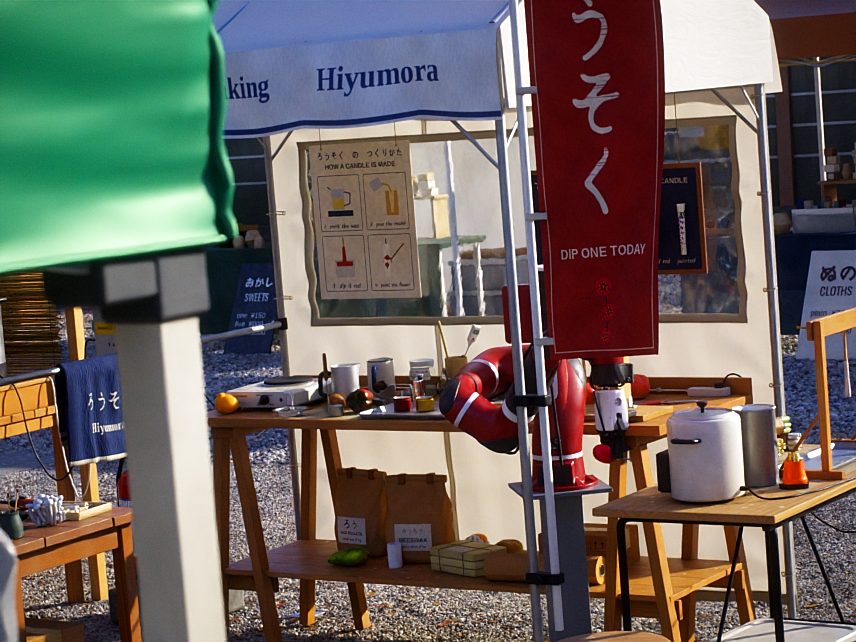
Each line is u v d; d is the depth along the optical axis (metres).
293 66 6.072
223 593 7.593
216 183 1.261
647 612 6.787
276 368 15.391
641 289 5.596
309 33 6.131
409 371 7.570
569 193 5.738
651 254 5.577
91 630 8.190
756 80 6.926
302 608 8.008
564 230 5.754
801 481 6.023
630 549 7.177
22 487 11.462
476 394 6.217
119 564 6.005
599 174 5.688
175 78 1.228
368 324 7.928
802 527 9.035
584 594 6.503
